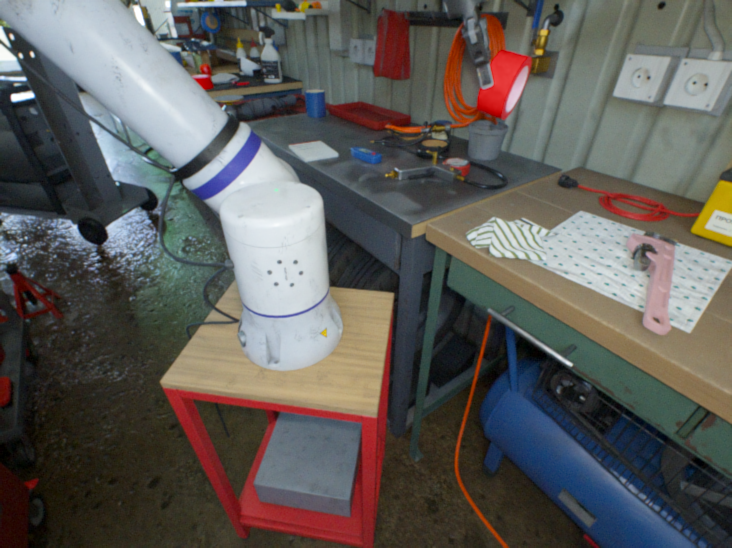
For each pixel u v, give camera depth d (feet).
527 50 3.258
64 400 4.635
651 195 2.683
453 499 3.690
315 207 1.794
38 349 5.332
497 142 3.408
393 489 3.768
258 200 1.832
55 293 6.161
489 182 3.059
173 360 5.155
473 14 1.972
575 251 2.061
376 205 2.748
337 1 4.789
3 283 6.613
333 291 2.732
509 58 2.161
